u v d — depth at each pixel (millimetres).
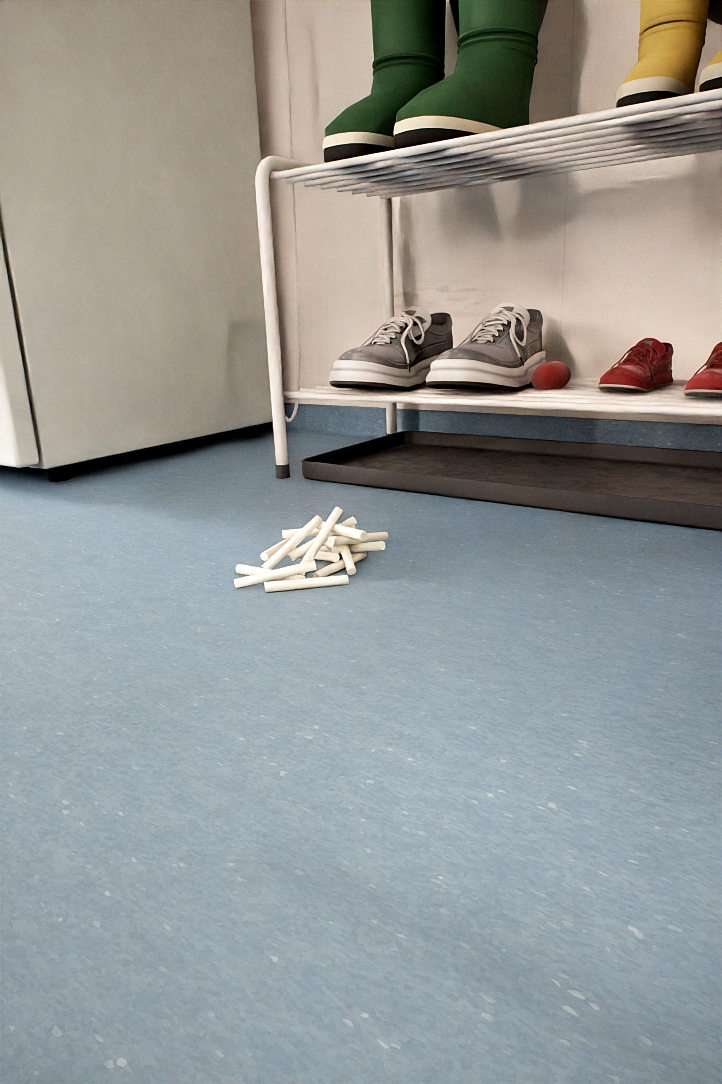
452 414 1387
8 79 1035
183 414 1376
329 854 359
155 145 1244
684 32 857
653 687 499
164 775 426
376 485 1078
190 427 1394
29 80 1059
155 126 1238
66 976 298
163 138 1255
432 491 1023
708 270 1080
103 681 540
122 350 1249
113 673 552
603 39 1080
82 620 652
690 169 1059
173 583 733
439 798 396
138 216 1237
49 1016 281
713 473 1070
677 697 486
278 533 883
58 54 1088
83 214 1156
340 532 750
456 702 491
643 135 877
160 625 634
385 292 1337
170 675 545
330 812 389
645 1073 251
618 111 774
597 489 1008
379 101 1017
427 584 701
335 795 402
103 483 1194
